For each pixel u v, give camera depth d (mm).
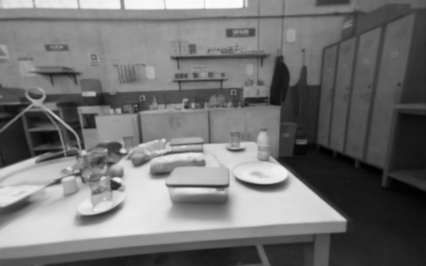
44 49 2761
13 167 863
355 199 1729
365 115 2262
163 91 2967
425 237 1275
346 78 2523
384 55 2017
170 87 2960
